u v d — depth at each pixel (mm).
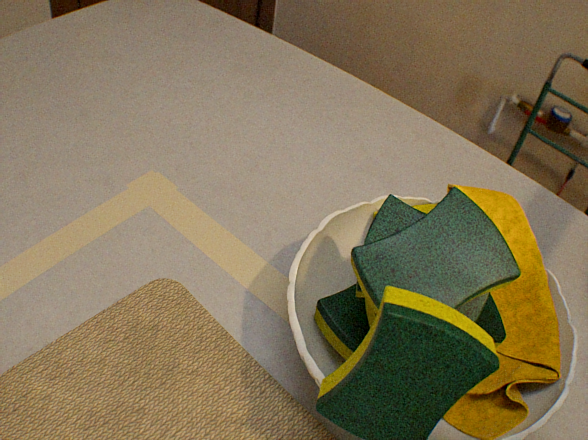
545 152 1742
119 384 361
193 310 416
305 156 577
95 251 447
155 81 649
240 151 569
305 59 737
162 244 464
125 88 631
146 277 436
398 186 564
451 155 619
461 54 1756
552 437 376
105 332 389
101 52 691
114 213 481
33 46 690
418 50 1866
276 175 549
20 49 681
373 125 639
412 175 580
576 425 385
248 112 623
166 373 373
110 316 399
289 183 543
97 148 544
